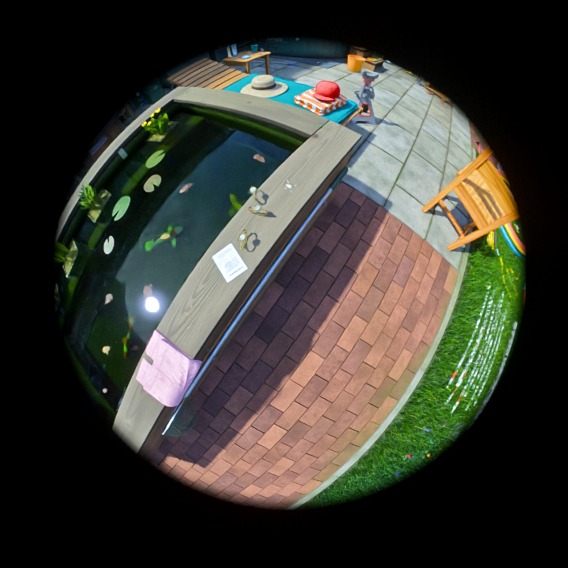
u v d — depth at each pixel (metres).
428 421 0.943
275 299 1.137
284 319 1.115
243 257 0.605
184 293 0.581
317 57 1.825
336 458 0.918
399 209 1.267
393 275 1.170
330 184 0.814
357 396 1.020
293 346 1.085
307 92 1.027
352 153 1.363
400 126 1.488
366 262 1.185
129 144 0.842
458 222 1.269
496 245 1.227
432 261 1.194
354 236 1.217
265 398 1.018
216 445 0.931
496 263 1.109
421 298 1.141
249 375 1.047
